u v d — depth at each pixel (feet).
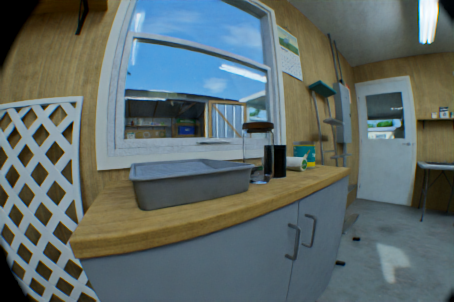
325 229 1.804
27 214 0.747
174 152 2.132
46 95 1.016
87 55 1.278
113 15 1.351
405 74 5.092
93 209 0.753
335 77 5.555
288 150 3.593
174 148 2.130
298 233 1.177
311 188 1.422
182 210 0.883
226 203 1.012
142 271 0.610
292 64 3.631
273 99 3.361
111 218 0.681
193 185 0.990
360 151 7.893
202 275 0.811
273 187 1.373
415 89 4.820
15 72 0.614
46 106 1.039
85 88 1.346
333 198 1.867
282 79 3.363
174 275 0.710
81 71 1.272
